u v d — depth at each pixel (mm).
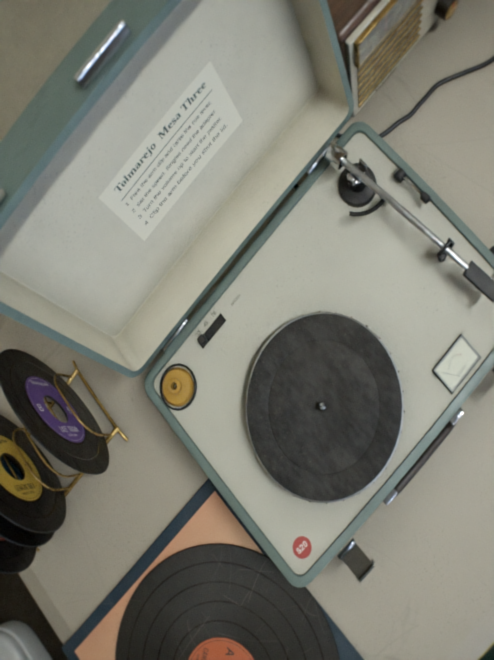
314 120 590
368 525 612
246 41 486
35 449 637
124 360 593
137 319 616
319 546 548
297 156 587
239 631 626
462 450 597
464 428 599
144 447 685
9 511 562
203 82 482
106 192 484
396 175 559
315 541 549
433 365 541
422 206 561
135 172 494
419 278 554
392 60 614
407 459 533
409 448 538
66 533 698
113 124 445
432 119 645
